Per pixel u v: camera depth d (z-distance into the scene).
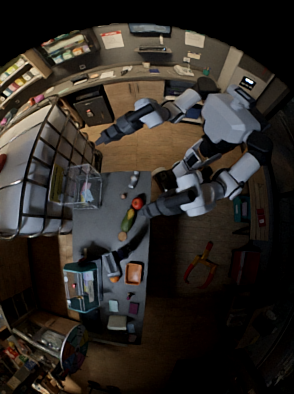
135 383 2.027
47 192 0.756
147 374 1.934
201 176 1.202
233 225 1.496
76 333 0.586
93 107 1.139
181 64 0.439
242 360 0.908
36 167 0.630
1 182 0.600
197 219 1.560
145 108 0.269
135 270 0.788
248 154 0.318
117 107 1.151
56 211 0.933
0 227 0.665
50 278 1.919
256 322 0.774
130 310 0.809
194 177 0.309
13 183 0.565
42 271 1.930
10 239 0.573
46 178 0.744
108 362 1.999
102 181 0.763
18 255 1.595
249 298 1.209
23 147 0.561
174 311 1.712
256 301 1.125
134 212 0.722
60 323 1.692
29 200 0.647
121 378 2.044
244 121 0.242
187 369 1.806
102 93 0.941
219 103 0.258
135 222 0.764
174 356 1.802
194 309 1.673
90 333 0.893
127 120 0.335
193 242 1.594
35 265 1.943
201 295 1.642
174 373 1.852
